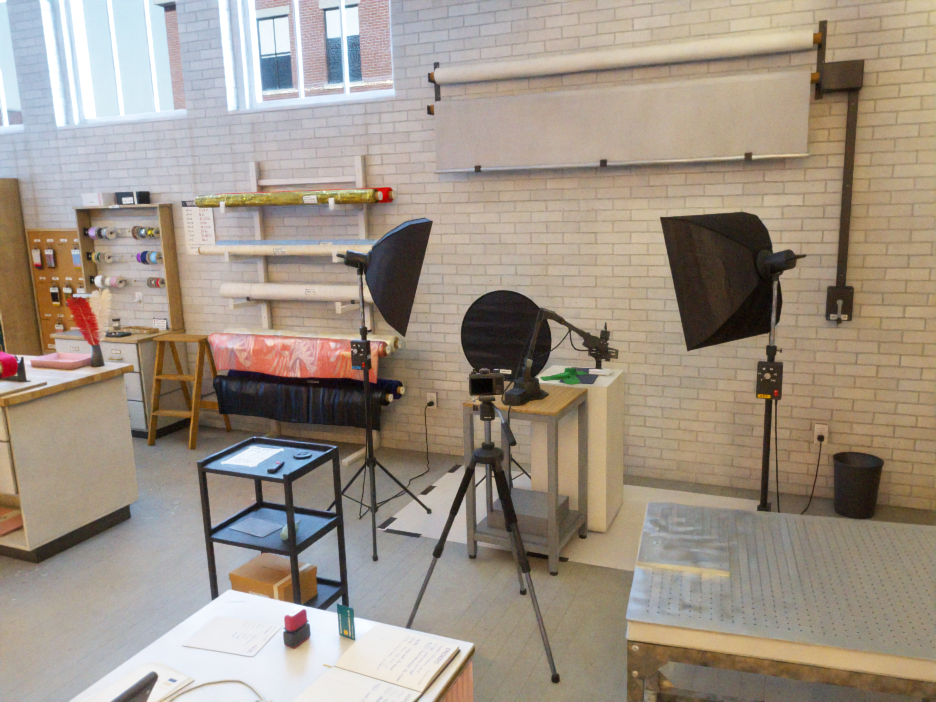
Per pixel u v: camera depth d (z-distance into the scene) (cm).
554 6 460.3
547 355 443.4
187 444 591.7
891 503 439.5
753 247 320.3
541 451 418.8
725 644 181.5
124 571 389.5
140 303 640.9
